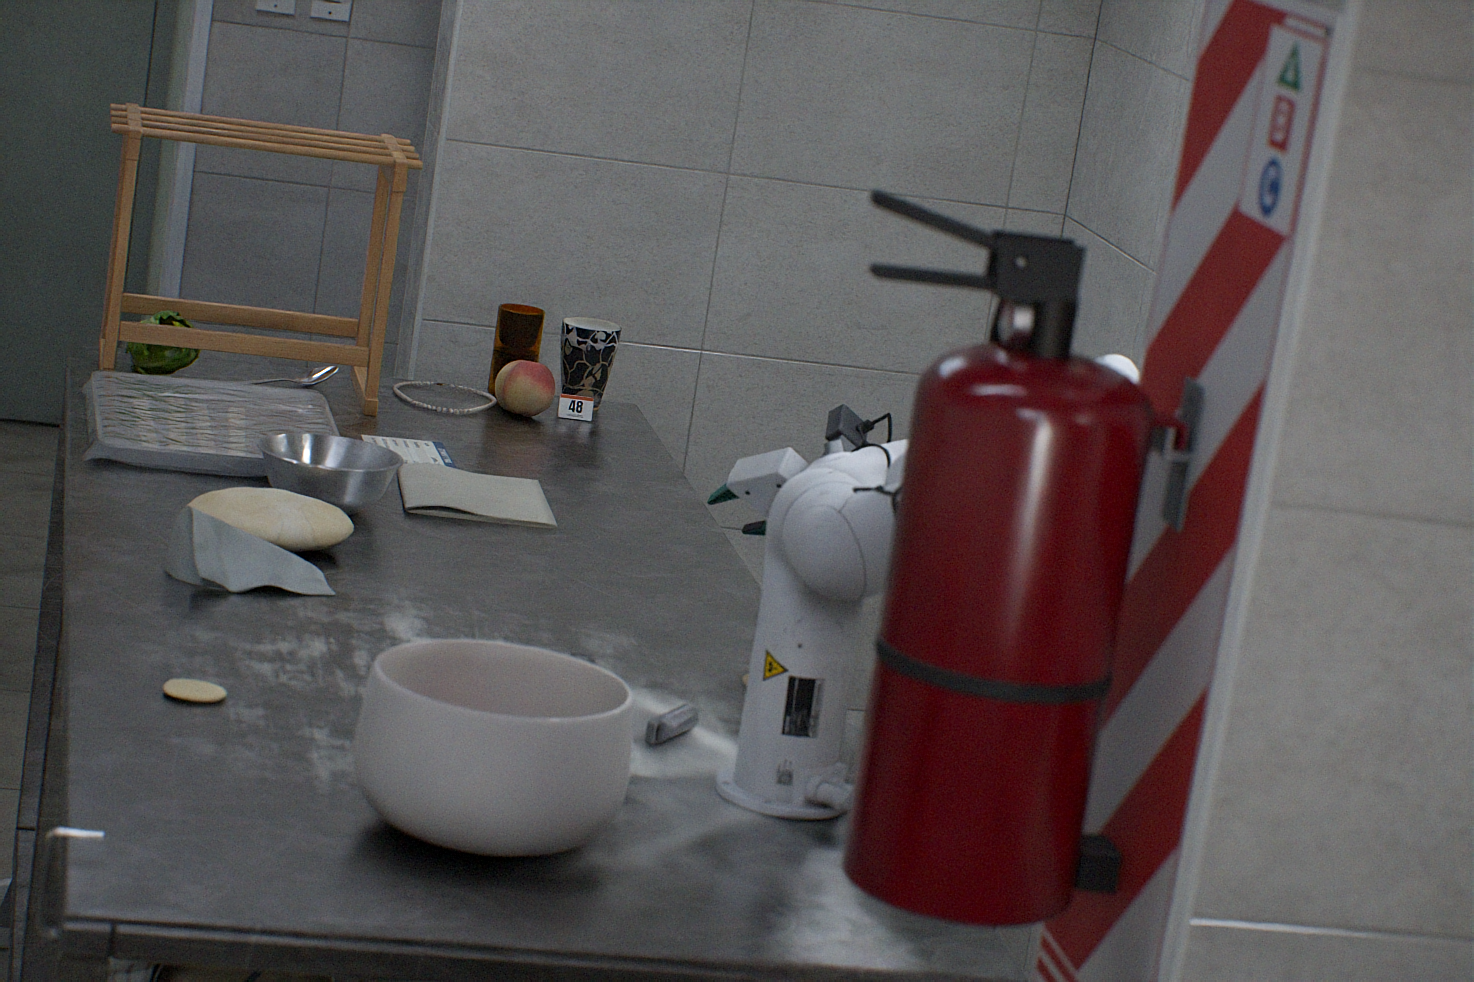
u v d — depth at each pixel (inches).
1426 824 91.60
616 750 118.44
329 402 183.90
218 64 255.18
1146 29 207.81
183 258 258.14
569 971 111.60
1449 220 87.63
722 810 127.13
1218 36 94.52
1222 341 91.75
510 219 213.75
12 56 307.61
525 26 211.06
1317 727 90.36
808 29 214.22
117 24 308.57
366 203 259.59
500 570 155.61
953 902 92.22
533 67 211.75
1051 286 91.13
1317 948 91.91
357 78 257.23
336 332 189.21
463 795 116.04
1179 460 93.66
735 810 127.35
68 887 110.03
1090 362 91.93
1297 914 91.56
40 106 309.09
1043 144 218.66
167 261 257.42
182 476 163.72
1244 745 90.11
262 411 178.78
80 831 112.80
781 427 220.06
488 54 211.06
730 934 114.73
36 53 307.92
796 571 126.90
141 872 112.27
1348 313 87.75
